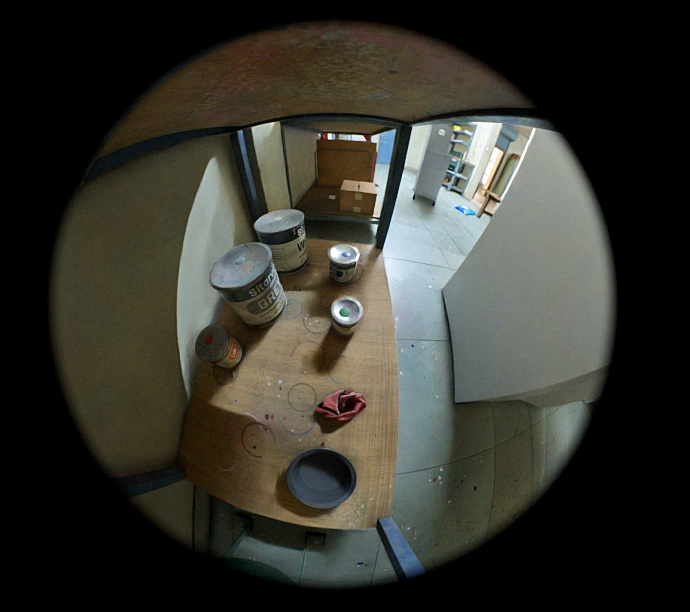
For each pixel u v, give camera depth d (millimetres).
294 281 546
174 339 294
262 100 119
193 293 361
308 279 552
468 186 2342
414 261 958
